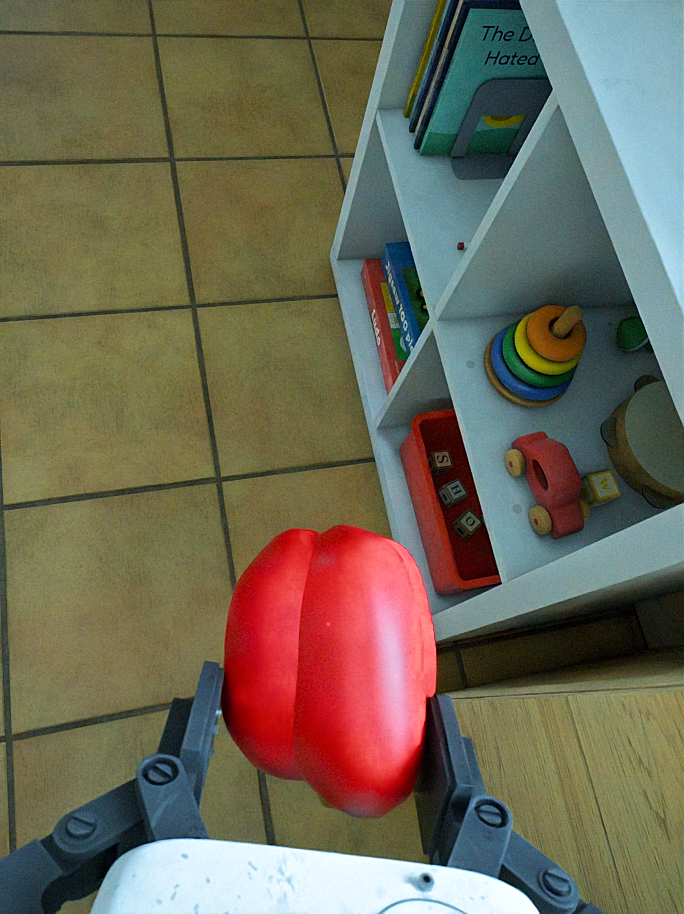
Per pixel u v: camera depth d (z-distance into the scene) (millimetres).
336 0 1612
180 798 168
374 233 1247
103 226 1283
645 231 470
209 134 1405
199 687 203
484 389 841
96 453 1128
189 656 1042
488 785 753
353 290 1285
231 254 1311
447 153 962
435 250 904
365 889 146
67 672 1005
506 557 768
